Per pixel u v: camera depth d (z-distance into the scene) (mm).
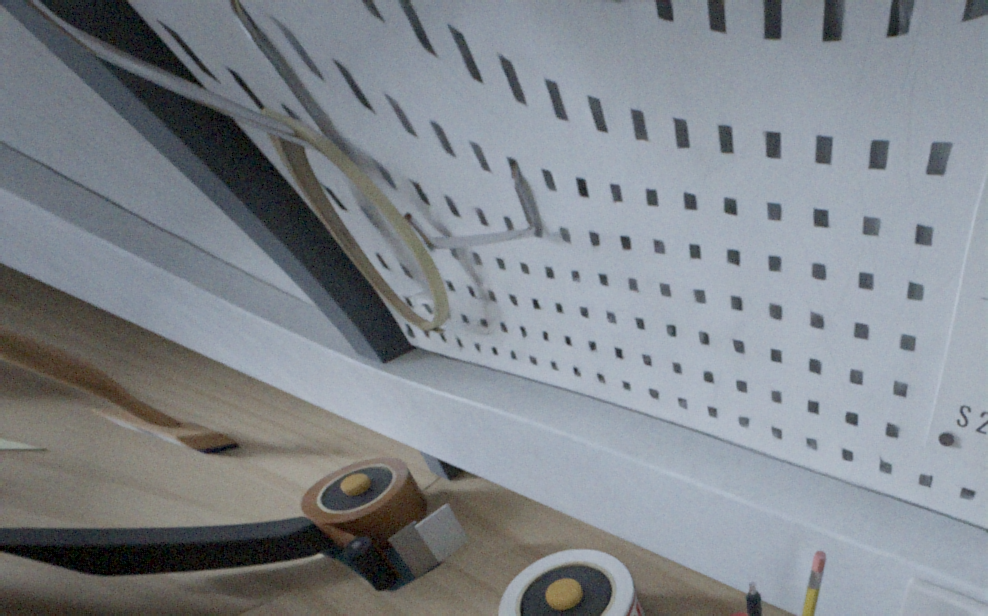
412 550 491
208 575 521
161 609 494
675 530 413
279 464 639
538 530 550
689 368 334
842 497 346
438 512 491
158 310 627
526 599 422
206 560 495
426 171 328
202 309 571
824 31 205
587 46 236
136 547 480
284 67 344
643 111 235
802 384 300
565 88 250
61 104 531
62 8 391
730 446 382
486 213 322
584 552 451
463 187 319
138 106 405
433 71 286
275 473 627
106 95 416
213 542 485
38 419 652
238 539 487
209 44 368
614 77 235
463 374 466
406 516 530
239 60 361
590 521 474
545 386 442
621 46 228
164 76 324
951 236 207
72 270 645
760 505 343
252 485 611
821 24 191
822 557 280
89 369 610
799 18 194
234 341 597
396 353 493
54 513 566
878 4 183
